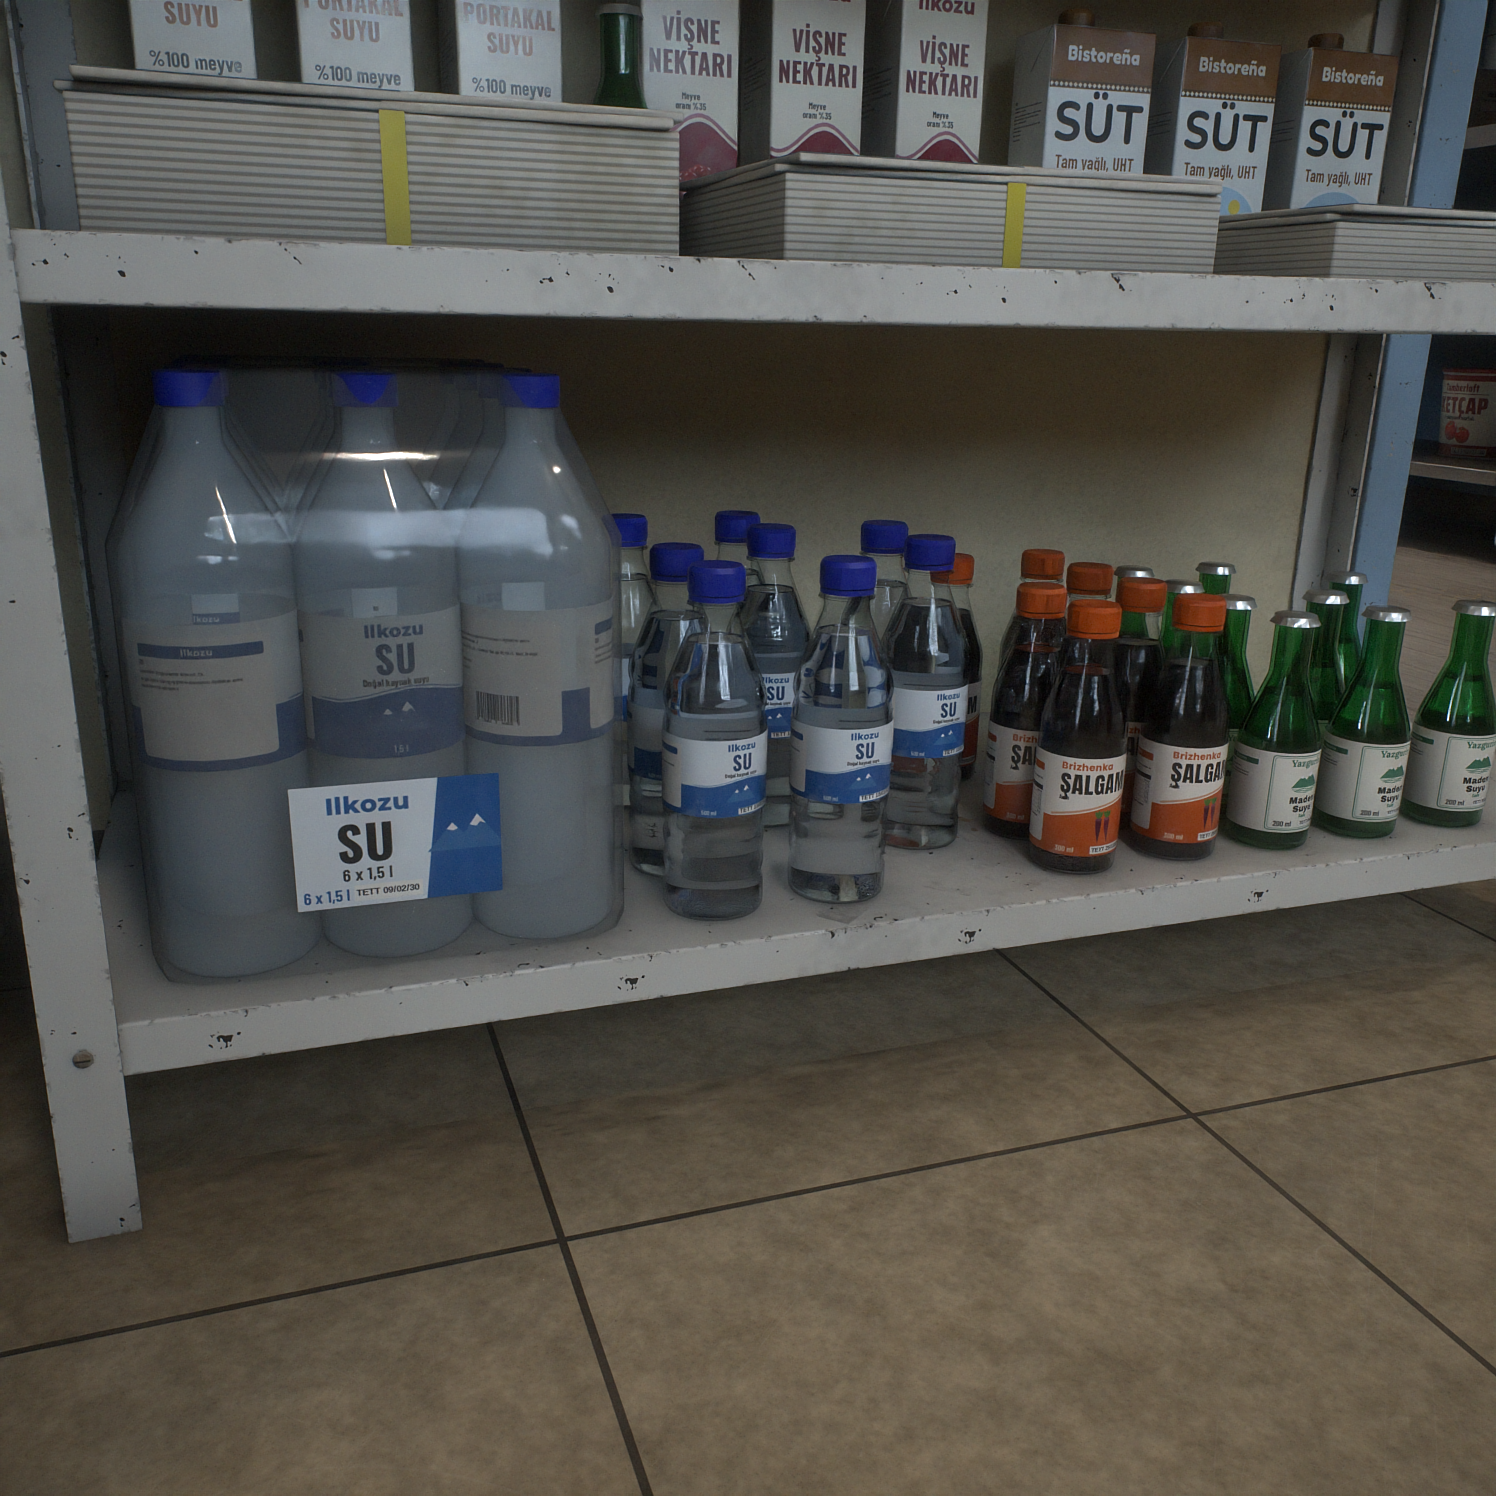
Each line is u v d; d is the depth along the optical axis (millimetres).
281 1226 736
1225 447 1313
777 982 1018
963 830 993
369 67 885
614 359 1098
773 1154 807
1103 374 1247
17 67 885
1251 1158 813
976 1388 633
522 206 697
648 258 676
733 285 694
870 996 1000
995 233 808
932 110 1014
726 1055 915
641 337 1100
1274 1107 868
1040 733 945
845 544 1211
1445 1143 834
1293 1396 633
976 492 1239
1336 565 1370
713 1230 738
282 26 958
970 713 1077
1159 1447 602
